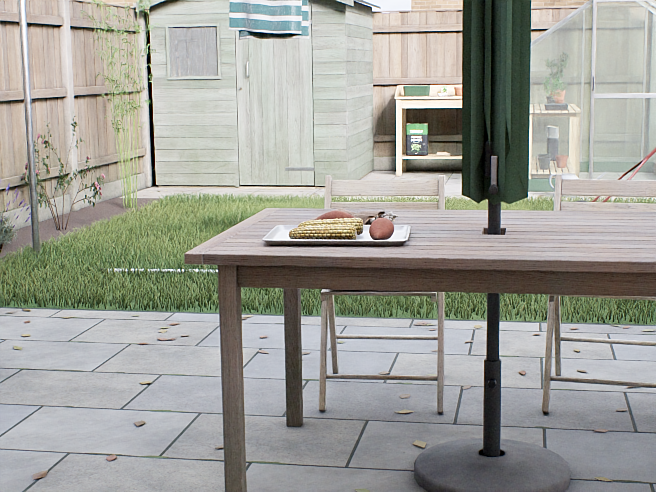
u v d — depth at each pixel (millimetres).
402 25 12298
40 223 8653
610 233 3018
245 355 4606
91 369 4424
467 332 4942
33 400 4022
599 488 3111
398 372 4318
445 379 4213
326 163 10743
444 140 12390
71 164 9262
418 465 3200
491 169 2997
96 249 7139
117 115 9314
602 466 3281
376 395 4021
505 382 4161
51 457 3426
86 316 5374
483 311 5232
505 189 3043
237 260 2775
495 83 2975
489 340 3134
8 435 3639
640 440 3501
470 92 3062
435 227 3174
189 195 10401
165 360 4545
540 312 5318
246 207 9147
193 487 3165
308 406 3903
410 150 12137
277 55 10652
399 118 11869
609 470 3248
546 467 3136
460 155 12021
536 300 5518
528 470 3100
